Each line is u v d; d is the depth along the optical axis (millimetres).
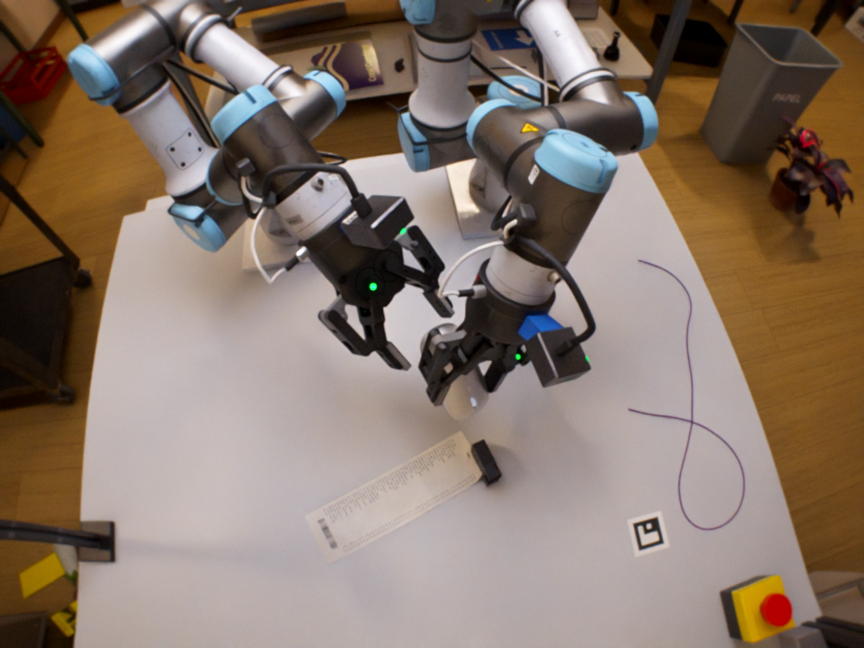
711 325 713
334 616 533
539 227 364
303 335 717
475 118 428
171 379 684
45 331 1436
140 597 531
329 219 415
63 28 3013
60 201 2010
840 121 2267
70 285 1557
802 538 1246
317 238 416
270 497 604
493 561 564
